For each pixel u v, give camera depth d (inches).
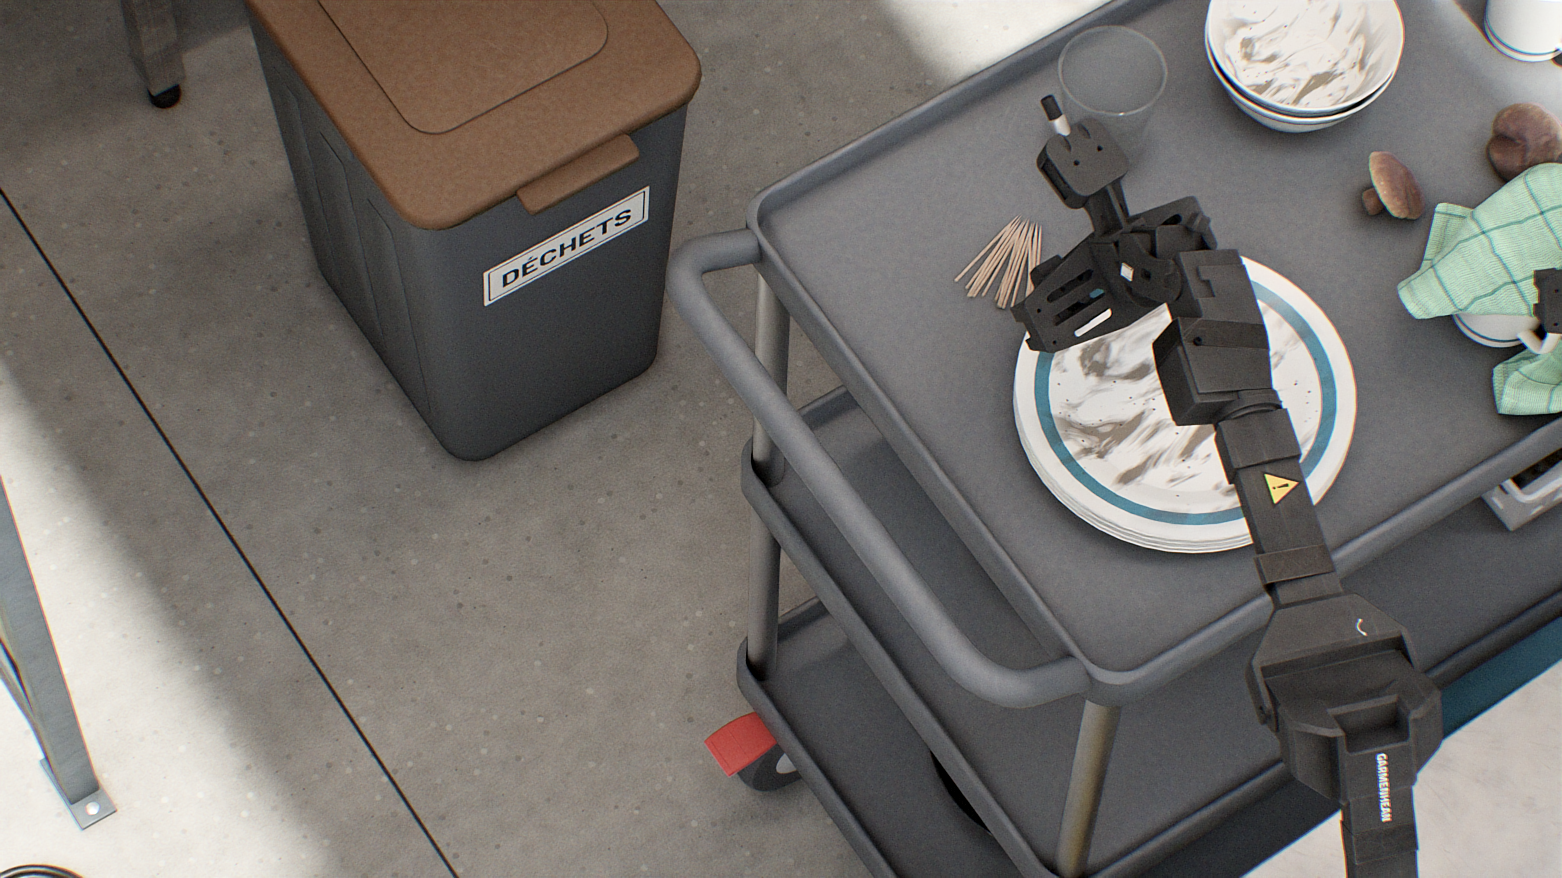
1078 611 108.95
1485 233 110.31
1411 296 110.84
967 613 124.70
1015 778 122.07
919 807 137.00
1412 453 111.39
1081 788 113.76
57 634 147.20
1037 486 110.76
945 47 159.94
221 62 159.20
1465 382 112.48
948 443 111.37
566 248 139.98
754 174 157.00
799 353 153.20
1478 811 112.85
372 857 143.16
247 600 147.95
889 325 113.14
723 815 144.09
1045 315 107.15
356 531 149.35
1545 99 117.02
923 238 114.52
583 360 148.39
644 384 152.47
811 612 139.73
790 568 148.83
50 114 157.94
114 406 151.75
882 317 113.26
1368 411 112.00
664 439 151.36
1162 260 104.09
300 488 150.18
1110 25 117.70
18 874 142.14
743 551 149.15
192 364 152.66
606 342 148.27
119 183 156.46
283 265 154.78
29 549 148.84
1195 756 122.49
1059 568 109.56
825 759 137.81
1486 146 116.22
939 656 105.45
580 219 138.84
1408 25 118.20
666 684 146.53
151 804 144.04
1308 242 114.60
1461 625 124.71
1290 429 102.16
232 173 156.74
